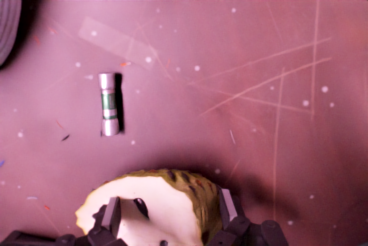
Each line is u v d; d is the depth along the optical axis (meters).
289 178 0.286
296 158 0.282
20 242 0.287
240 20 0.262
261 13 0.260
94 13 0.265
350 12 0.257
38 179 0.297
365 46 0.261
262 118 0.277
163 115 0.280
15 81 0.279
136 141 0.285
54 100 0.281
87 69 0.275
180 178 0.242
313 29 0.261
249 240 0.208
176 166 0.289
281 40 0.263
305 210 0.292
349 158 0.280
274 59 0.266
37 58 0.275
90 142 0.287
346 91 0.269
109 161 0.290
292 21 0.260
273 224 0.206
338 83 0.268
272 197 0.291
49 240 0.309
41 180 0.297
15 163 0.295
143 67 0.272
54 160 0.292
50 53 0.273
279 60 0.266
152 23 0.265
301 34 0.262
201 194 0.241
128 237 0.254
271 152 0.282
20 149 0.292
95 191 0.257
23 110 0.284
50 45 0.272
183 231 0.236
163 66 0.271
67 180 0.296
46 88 0.279
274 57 0.266
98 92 0.278
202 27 0.264
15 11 0.247
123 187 0.247
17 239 0.298
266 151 0.282
